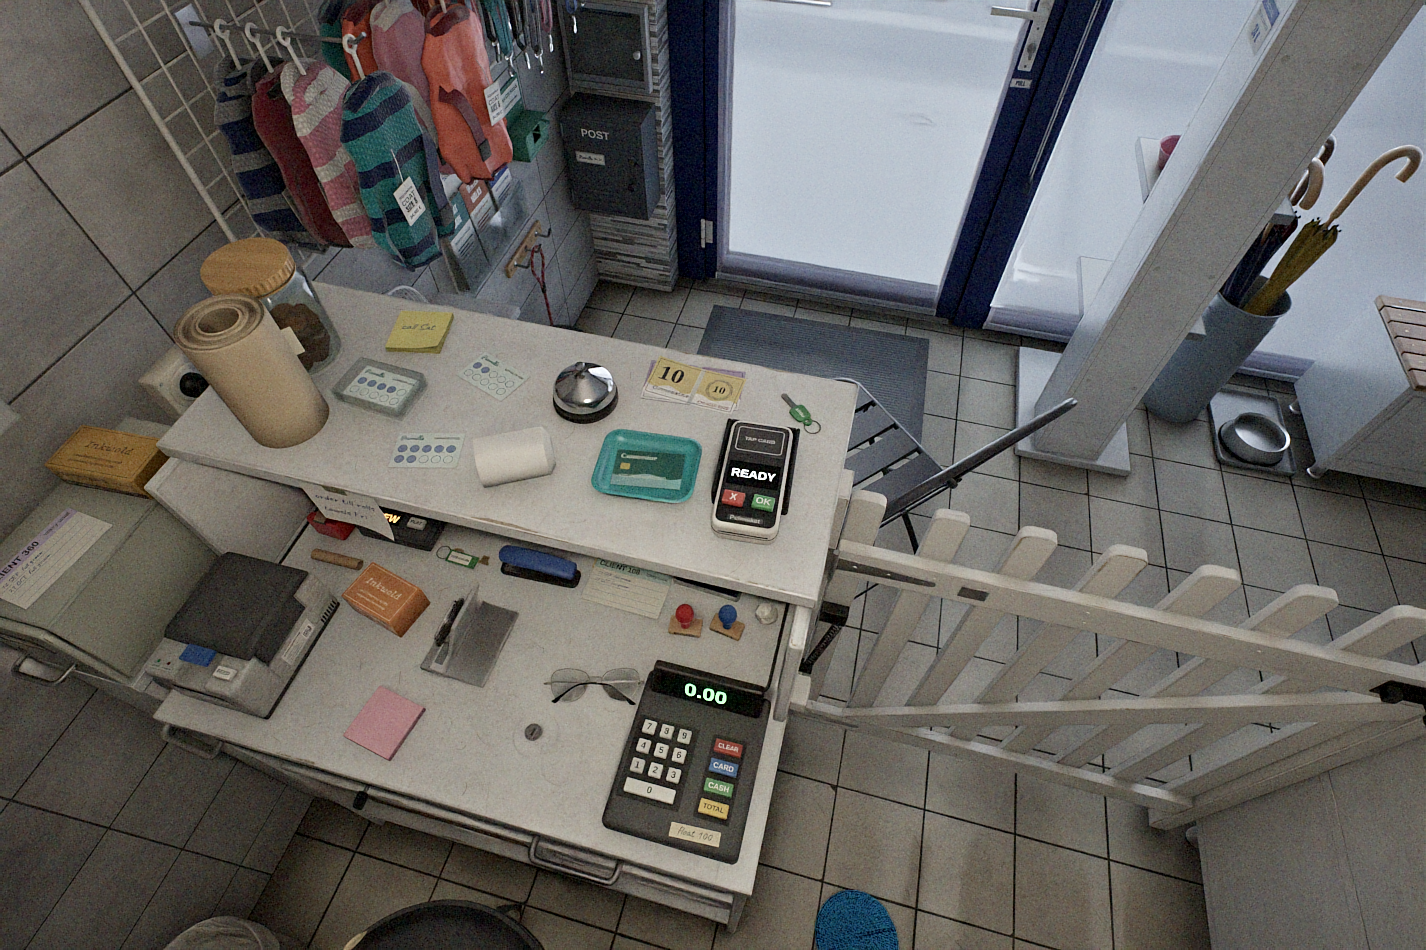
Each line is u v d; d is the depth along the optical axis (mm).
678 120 2297
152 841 1246
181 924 1352
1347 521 2156
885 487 1690
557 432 930
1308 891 1217
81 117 902
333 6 1120
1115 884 1589
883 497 990
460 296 1731
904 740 1621
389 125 1020
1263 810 1365
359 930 1528
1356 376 2103
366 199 1037
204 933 1342
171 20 951
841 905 1558
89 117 911
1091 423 2131
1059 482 2233
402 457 903
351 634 1067
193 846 1341
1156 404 2375
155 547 952
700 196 2495
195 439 919
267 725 988
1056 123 2018
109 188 952
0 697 952
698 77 2173
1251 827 1387
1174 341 1844
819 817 1665
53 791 1051
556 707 1006
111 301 985
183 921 1356
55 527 913
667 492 871
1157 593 2010
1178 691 1177
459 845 1625
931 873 1599
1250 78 1365
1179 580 2035
